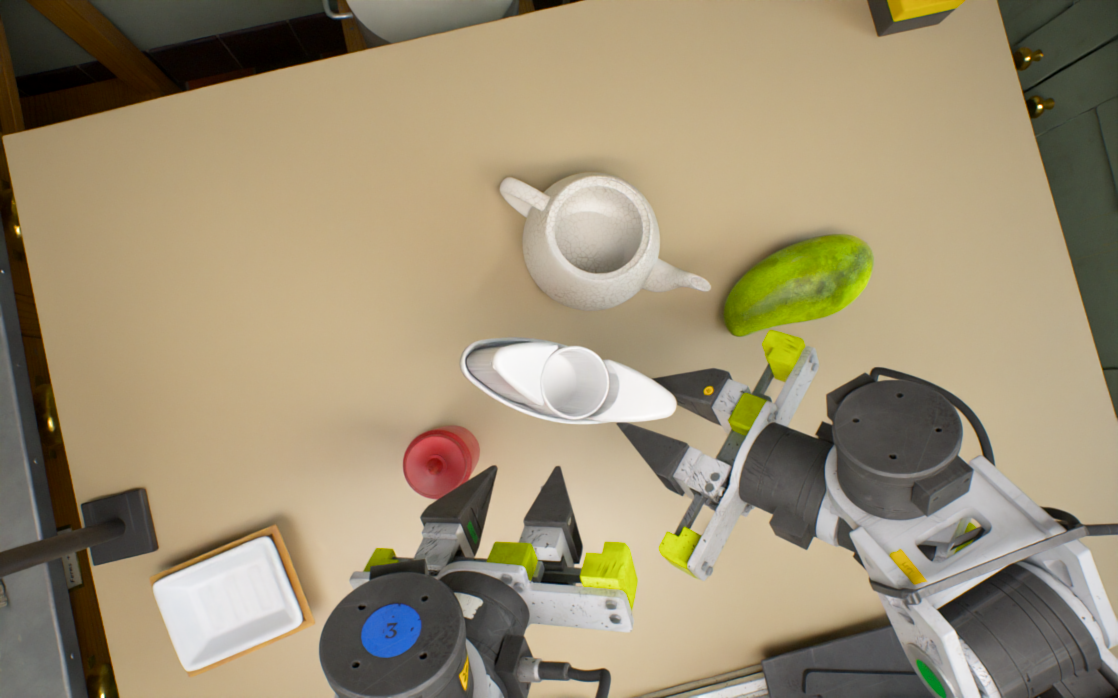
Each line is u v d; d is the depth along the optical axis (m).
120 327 0.720
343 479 0.716
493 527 0.716
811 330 0.734
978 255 0.742
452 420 0.721
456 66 0.742
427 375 0.723
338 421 0.719
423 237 0.731
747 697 0.687
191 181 0.729
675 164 0.741
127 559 0.707
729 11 0.751
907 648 0.377
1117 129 0.860
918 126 0.749
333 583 0.710
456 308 0.728
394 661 0.282
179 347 0.720
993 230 0.744
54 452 0.918
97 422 0.714
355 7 1.020
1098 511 0.730
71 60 1.481
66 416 0.714
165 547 0.708
